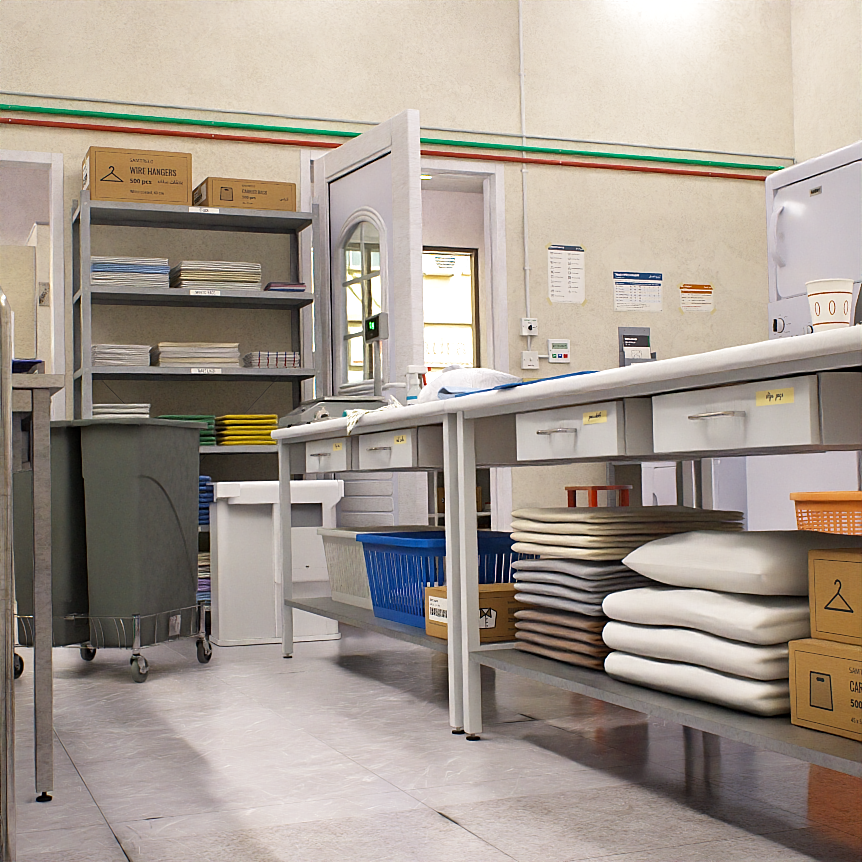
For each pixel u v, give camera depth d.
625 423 2.587
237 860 2.245
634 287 6.917
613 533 2.874
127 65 6.011
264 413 6.167
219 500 5.313
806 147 7.241
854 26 6.867
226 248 6.138
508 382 3.971
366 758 3.060
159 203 5.671
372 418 3.827
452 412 3.347
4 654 1.693
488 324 6.715
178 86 6.092
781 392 2.086
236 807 2.618
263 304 6.161
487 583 3.777
